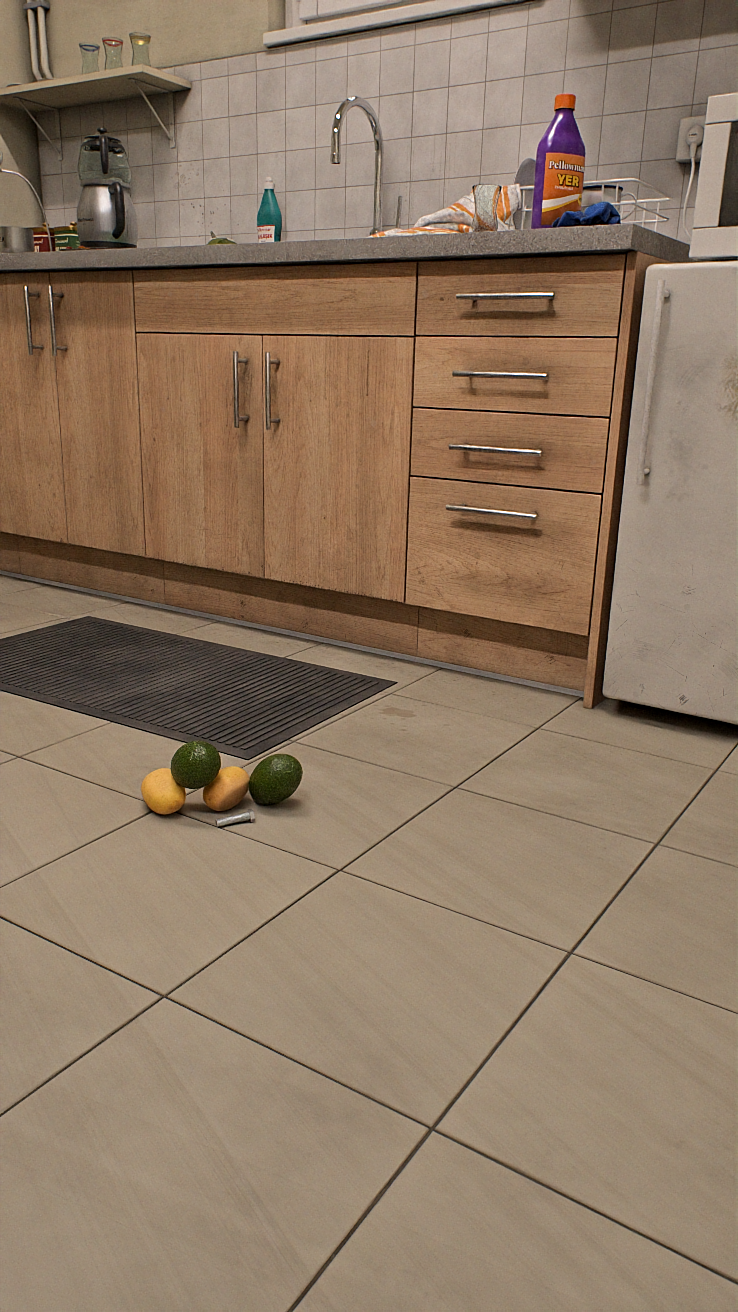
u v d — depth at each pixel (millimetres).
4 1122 886
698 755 1761
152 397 2432
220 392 2311
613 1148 875
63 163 3130
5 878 1289
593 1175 845
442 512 2061
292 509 2276
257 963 1123
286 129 2666
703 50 2083
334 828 1449
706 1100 935
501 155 2364
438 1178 837
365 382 2090
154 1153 856
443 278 1939
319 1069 960
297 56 2598
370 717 1902
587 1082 953
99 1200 808
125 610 2646
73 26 2994
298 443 2223
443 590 2104
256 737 1774
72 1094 920
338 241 2002
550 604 1975
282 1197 814
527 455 1885
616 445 1828
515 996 1077
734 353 1654
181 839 1403
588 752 1760
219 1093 925
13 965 1109
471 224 1998
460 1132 887
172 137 2872
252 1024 1021
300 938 1173
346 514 2196
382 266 2005
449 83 2393
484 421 1961
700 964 1145
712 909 1262
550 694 2063
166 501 2489
